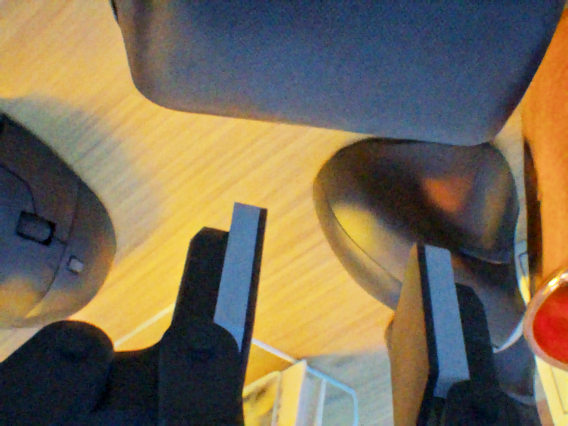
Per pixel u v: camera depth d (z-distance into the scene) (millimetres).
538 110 373
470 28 279
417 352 168
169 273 519
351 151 439
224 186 462
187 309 162
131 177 455
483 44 282
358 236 438
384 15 275
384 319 561
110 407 141
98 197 466
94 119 424
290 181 461
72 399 133
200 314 162
